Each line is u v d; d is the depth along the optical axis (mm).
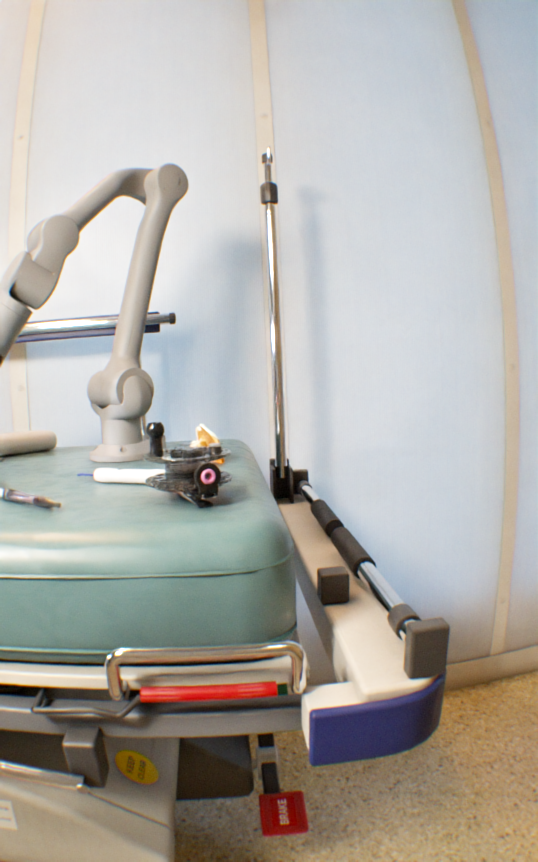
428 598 1362
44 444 994
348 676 485
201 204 1239
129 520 514
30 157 1200
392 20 1213
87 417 1270
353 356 1293
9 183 1203
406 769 1075
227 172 1235
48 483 699
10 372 1245
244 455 888
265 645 446
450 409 1318
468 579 1364
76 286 1240
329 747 419
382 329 1291
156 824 596
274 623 492
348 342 1289
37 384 1254
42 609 466
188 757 839
